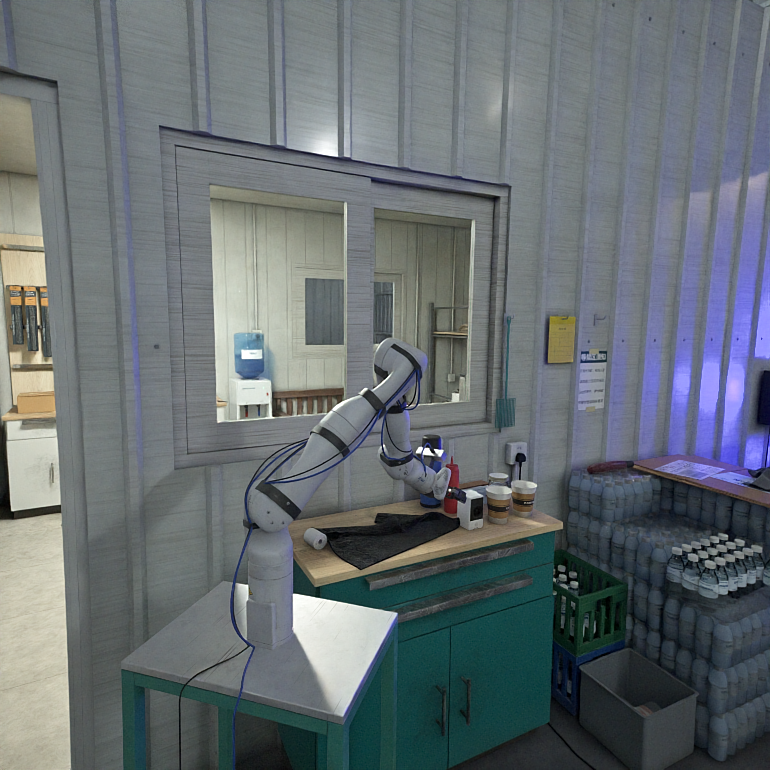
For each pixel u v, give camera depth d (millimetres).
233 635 1111
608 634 2090
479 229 2095
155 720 1672
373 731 1550
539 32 2056
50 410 3995
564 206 2219
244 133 1595
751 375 2972
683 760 1866
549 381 2295
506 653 1768
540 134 2116
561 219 2220
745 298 2887
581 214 2264
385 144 1811
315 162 1721
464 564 1598
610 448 2527
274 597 1060
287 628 1088
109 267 1470
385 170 1839
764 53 2673
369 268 1856
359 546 1581
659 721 1785
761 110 2749
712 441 2900
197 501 1651
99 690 1586
